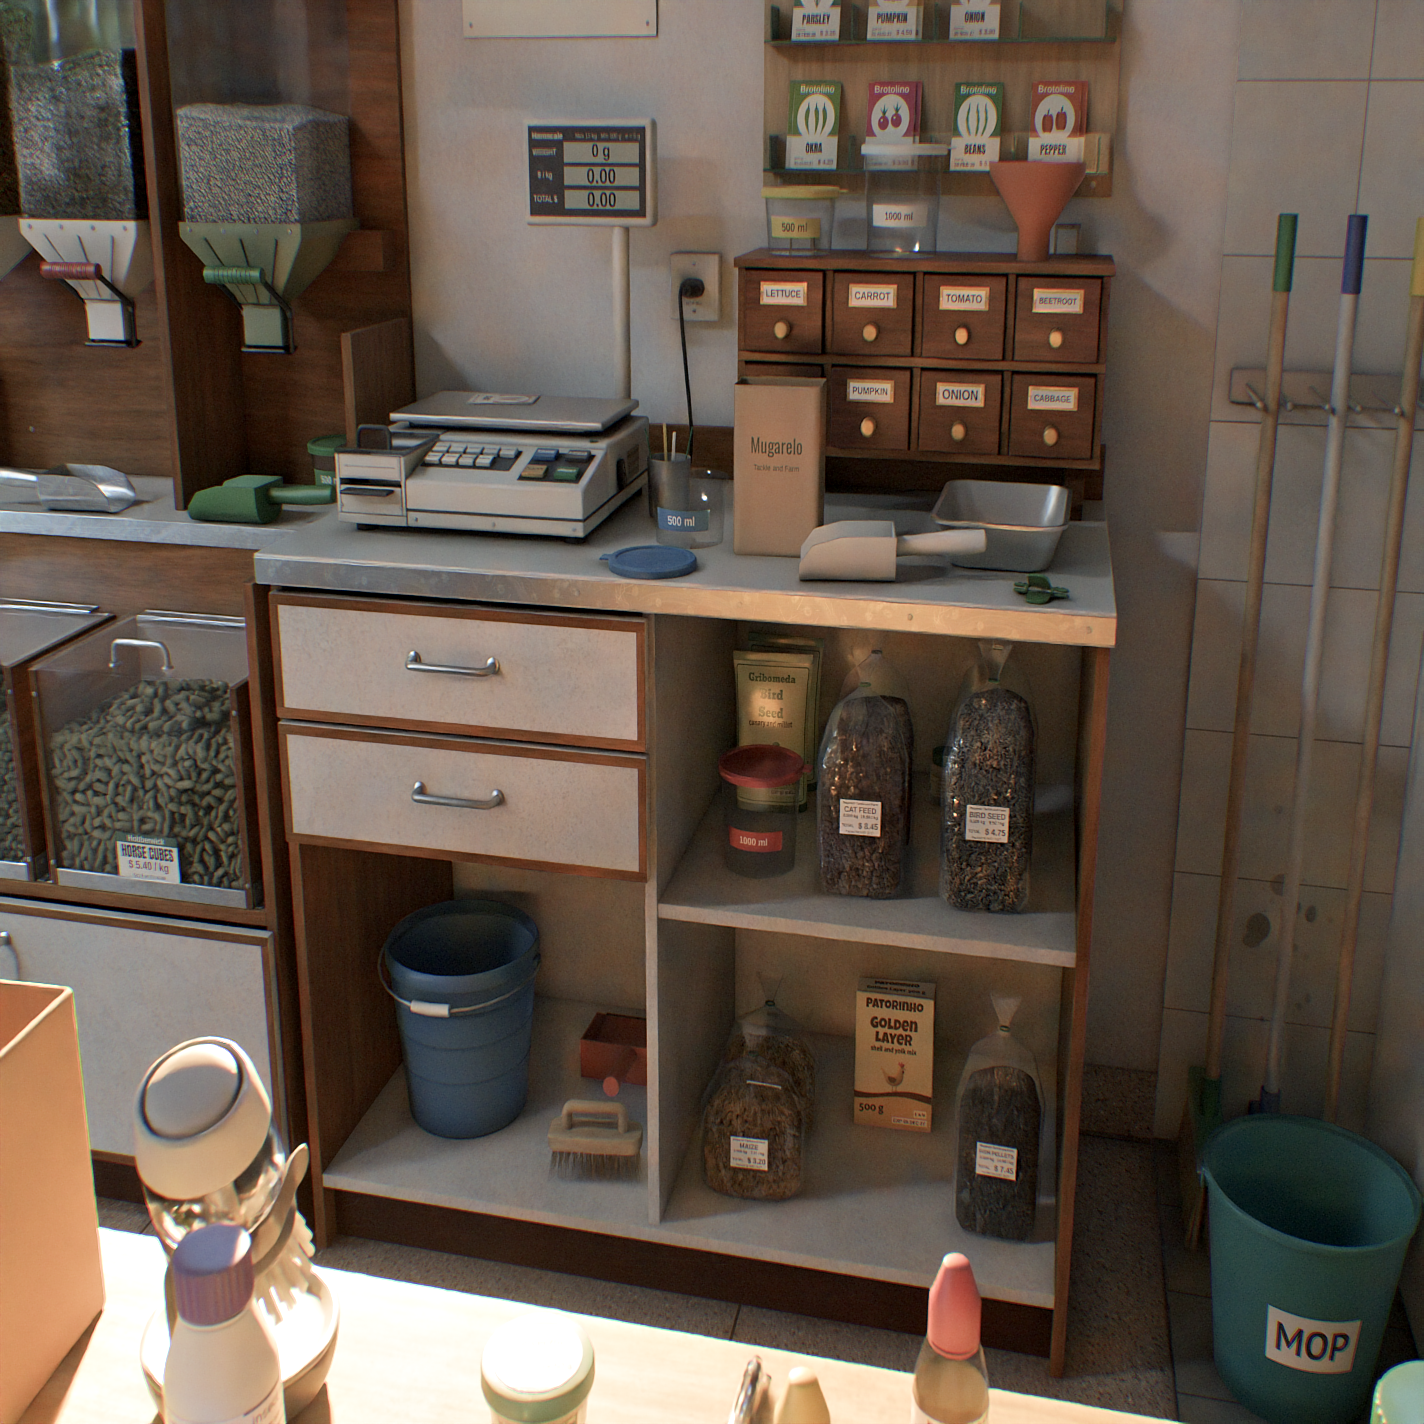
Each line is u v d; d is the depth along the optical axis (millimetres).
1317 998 2536
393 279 2589
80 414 2787
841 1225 2256
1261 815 2486
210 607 2467
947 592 1930
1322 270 2274
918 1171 2373
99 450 2795
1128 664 2491
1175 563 2436
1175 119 2284
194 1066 707
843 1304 2244
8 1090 732
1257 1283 2021
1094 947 2618
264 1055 2292
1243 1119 2207
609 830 2091
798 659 2376
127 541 2473
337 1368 785
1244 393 2324
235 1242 650
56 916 2318
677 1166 2355
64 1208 783
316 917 2297
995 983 2639
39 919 2329
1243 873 2515
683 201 2480
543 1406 712
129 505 2552
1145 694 2496
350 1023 2435
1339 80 2210
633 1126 2346
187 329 2511
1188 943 2565
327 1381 777
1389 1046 2363
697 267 2468
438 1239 2385
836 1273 2235
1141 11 2260
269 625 2184
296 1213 778
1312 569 2378
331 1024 2367
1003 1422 753
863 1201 2307
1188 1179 2471
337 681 2133
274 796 2225
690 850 2293
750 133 2430
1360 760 2429
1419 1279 2122
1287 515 2367
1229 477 2374
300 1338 764
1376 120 2211
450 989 2348
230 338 2644
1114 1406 2107
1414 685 2384
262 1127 710
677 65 2432
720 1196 2316
